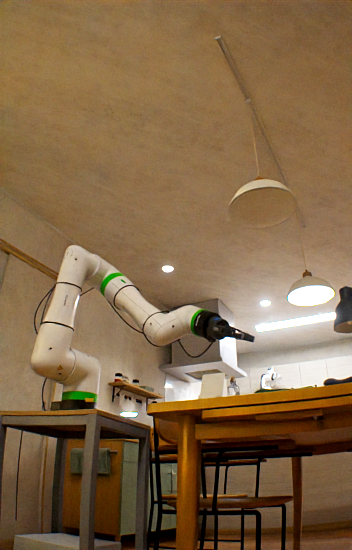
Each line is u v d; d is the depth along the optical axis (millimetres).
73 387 1451
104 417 1257
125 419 1377
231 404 1088
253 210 1802
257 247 3550
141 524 1343
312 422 1050
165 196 2942
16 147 2529
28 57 1962
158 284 4218
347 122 2317
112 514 2343
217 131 2405
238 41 1897
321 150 2525
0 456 1272
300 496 2191
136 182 2813
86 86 2137
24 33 1830
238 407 1079
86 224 3269
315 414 987
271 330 5401
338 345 5708
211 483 3463
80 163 2656
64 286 1485
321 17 1736
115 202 3012
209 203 3009
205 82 2112
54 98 2203
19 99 2201
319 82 2085
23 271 2923
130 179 2786
